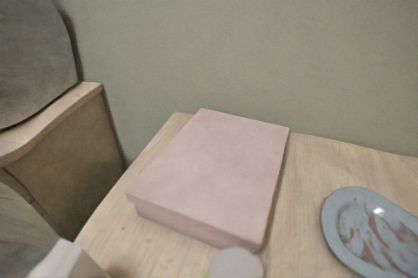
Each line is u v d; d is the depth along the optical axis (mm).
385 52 434
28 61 512
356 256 326
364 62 457
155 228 389
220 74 592
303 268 334
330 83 522
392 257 338
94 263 250
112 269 326
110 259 339
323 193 457
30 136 491
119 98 747
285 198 446
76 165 700
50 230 640
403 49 428
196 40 553
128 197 364
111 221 396
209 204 344
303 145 580
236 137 479
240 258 235
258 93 596
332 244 344
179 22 534
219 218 325
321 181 483
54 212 617
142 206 364
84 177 749
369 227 379
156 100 708
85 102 666
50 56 559
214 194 359
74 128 661
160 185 371
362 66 464
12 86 493
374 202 411
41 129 515
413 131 521
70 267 205
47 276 200
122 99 746
